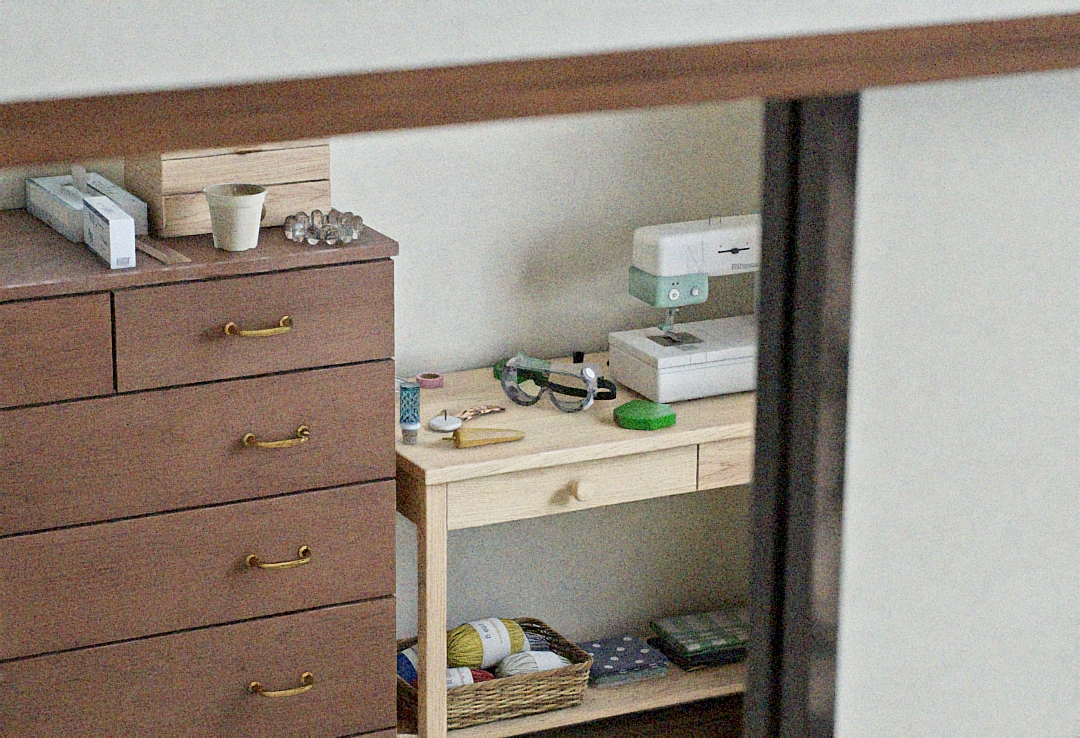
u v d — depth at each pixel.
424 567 4.459
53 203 4.323
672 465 4.614
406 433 4.500
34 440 4.101
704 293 4.721
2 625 4.152
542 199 4.890
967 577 1.310
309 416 4.288
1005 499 1.308
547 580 5.091
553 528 5.069
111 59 1.028
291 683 4.391
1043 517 1.321
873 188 1.232
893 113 1.227
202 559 4.269
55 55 1.019
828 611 1.278
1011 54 1.204
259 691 4.343
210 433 4.222
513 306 4.918
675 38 1.130
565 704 4.860
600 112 1.123
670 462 4.611
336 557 4.370
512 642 4.857
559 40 1.107
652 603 5.205
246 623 4.330
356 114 1.077
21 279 4.053
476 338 4.902
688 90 1.139
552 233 4.916
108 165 4.525
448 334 4.875
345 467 4.337
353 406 4.317
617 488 4.578
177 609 4.272
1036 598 1.332
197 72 1.044
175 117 1.046
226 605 4.307
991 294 1.275
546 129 4.859
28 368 4.069
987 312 1.276
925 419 1.276
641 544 5.161
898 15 1.174
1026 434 1.304
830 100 1.210
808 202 1.233
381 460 4.362
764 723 1.322
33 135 1.023
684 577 5.222
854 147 1.221
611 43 1.118
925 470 1.283
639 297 4.737
